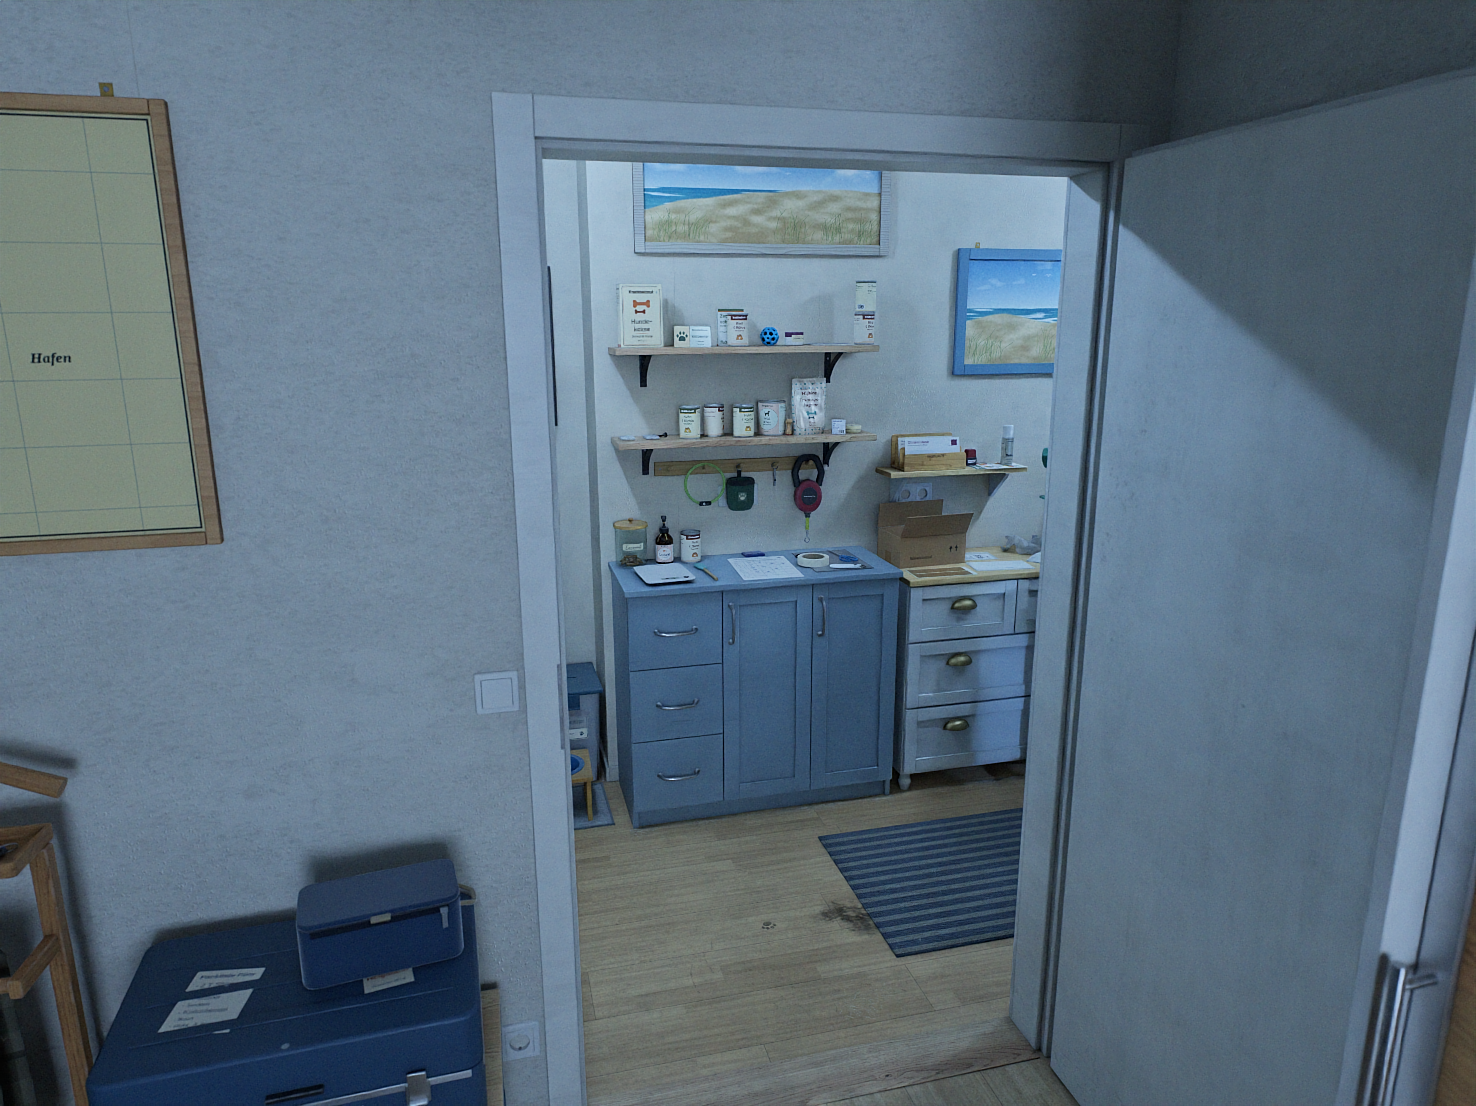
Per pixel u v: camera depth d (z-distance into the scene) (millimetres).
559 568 1792
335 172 1549
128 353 1522
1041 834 2259
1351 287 1372
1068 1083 2215
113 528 1572
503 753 1835
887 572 3367
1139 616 1868
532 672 1797
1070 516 2068
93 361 1512
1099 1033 2084
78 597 1592
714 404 3458
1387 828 793
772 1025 2438
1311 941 1513
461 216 1610
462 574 1741
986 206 3593
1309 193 1431
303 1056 1436
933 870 3107
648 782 3327
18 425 1506
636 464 3478
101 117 1445
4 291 1463
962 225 3586
